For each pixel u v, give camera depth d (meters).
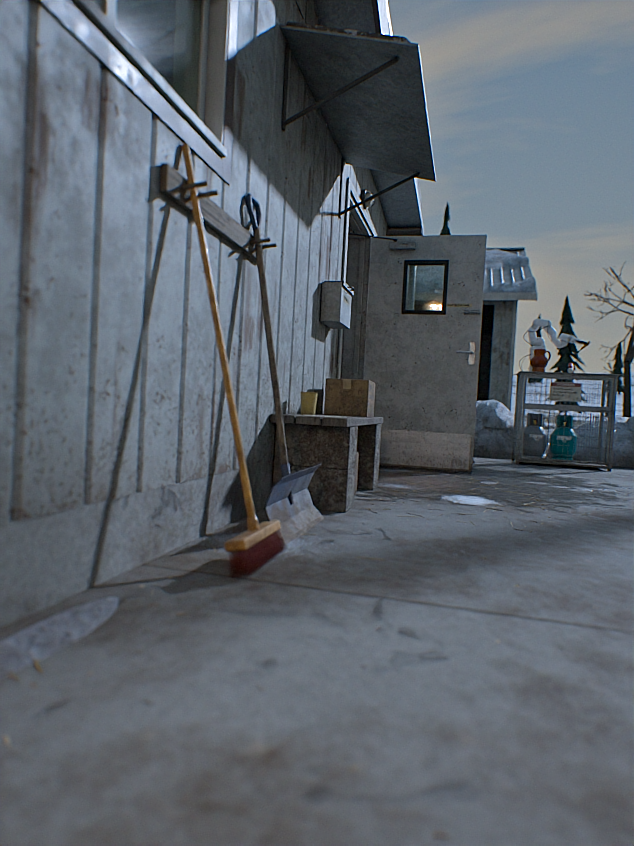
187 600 1.385
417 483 3.887
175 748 0.796
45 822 0.646
